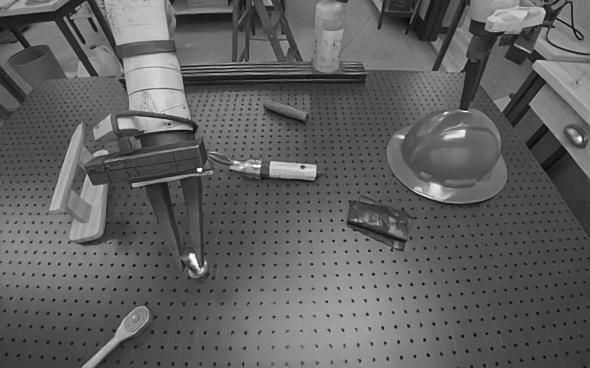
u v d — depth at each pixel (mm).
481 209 609
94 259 524
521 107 993
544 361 417
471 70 462
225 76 875
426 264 529
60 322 448
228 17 3082
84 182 618
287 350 436
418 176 635
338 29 762
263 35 2776
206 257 534
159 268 518
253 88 890
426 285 503
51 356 414
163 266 520
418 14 2803
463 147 556
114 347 416
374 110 826
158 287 495
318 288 500
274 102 796
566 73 834
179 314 467
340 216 596
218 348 445
